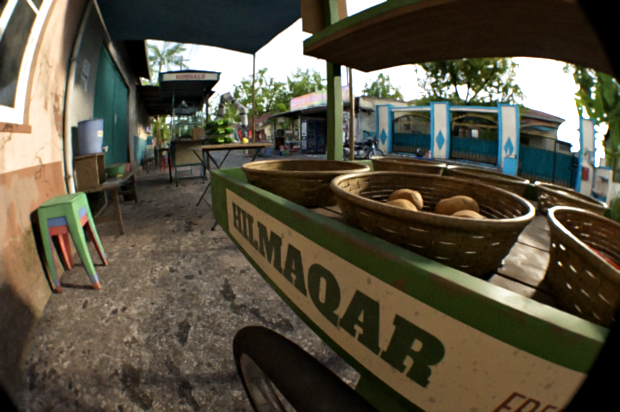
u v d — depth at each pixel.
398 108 8.653
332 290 0.167
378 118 9.687
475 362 0.063
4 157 0.375
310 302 0.198
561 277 0.070
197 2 1.476
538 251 0.151
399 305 0.112
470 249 0.132
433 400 0.079
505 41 0.212
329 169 0.566
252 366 0.328
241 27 2.105
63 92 0.983
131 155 4.712
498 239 0.122
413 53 0.433
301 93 18.435
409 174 0.352
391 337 0.116
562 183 3.168
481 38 0.249
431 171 0.560
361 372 0.141
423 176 0.343
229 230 0.421
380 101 9.760
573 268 0.054
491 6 0.143
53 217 0.714
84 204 0.968
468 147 6.373
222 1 1.522
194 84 4.292
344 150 8.773
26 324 0.333
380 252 0.126
